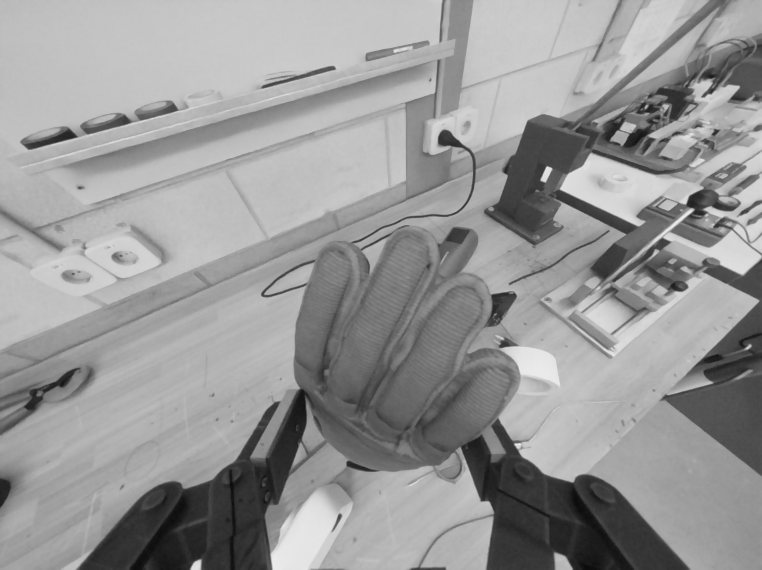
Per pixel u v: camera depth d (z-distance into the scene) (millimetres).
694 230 634
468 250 618
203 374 552
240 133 467
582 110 999
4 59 300
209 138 449
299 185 610
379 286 72
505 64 678
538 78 771
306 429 462
